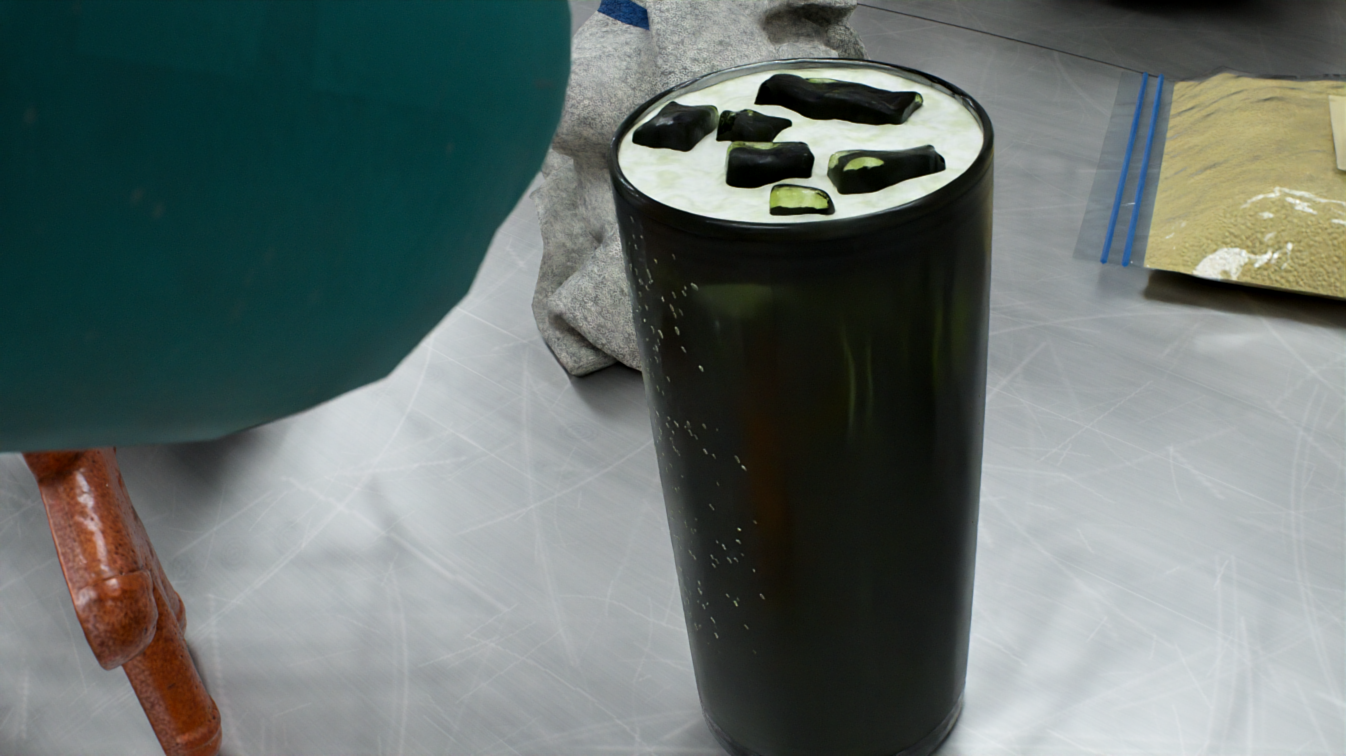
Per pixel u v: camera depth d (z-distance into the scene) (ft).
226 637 1.181
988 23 2.244
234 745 1.068
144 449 1.446
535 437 1.394
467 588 1.213
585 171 1.553
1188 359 1.386
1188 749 0.964
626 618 1.163
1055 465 1.269
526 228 1.778
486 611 1.186
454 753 1.049
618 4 1.558
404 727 1.076
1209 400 1.323
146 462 1.425
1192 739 0.972
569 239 1.530
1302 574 1.100
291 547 1.282
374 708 1.096
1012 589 1.139
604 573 1.213
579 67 1.465
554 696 1.093
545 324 1.544
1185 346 1.406
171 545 1.299
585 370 1.472
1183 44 2.115
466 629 1.169
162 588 1.019
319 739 1.070
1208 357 1.385
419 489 1.341
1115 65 2.057
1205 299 1.477
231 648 1.168
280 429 1.452
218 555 1.281
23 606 1.233
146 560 0.992
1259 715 0.979
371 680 1.124
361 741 1.066
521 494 1.319
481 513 1.301
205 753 1.022
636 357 1.454
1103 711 1.011
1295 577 1.098
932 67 2.098
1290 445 1.247
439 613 1.188
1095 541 1.175
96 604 0.855
